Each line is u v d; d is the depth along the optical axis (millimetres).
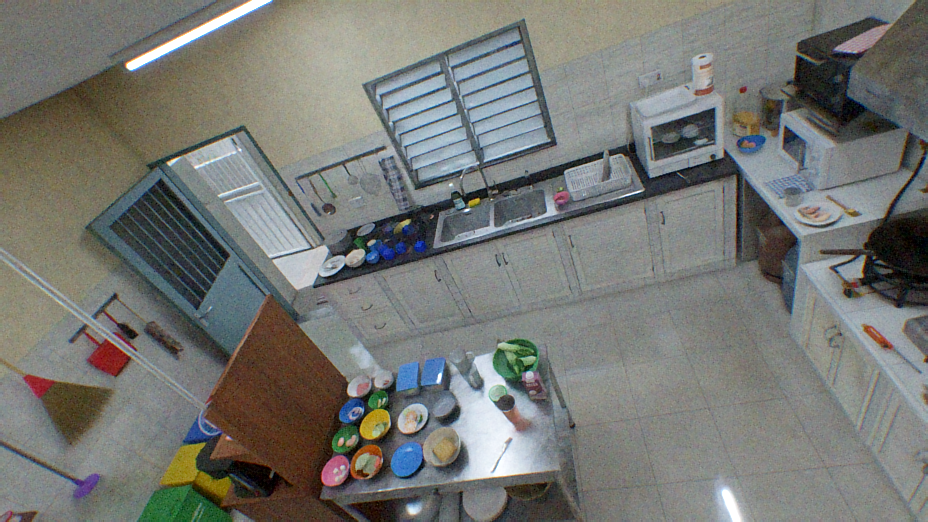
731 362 2745
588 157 3378
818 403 2399
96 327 1454
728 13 2732
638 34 2834
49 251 2865
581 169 3288
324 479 2173
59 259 2908
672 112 2708
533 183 3521
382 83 3228
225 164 5475
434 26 2869
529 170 3497
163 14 1334
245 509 2329
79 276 2996
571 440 2749
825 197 2334
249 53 3042
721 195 2894
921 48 1459
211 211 4405
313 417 2312
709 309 3084
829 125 2333
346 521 2361
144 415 3179
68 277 2932
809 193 2396
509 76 3072
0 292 2580
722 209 2961
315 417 2326
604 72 2994
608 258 3290
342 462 2239
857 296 1995
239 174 5556
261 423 1977
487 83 3120
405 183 3635
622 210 3010
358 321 3892
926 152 2089
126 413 3068
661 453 2502
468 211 3593
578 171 3301
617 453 2590
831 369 2305
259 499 2222
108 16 864
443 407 2280
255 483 2135
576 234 3168
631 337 3147
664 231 3101
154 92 3257
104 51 1613
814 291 2275
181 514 2863
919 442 1749
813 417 2359
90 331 2979
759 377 2616
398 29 2893
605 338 3222
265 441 1974
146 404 3211
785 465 2245
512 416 2037
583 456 2649
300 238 5984
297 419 2197
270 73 3121
